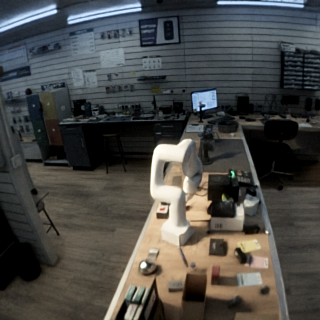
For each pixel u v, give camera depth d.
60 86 3.907
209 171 1.850
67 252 2.186
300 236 2.137
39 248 1.943
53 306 1.590
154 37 3.315
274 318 0.649
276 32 2.943
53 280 1.847
